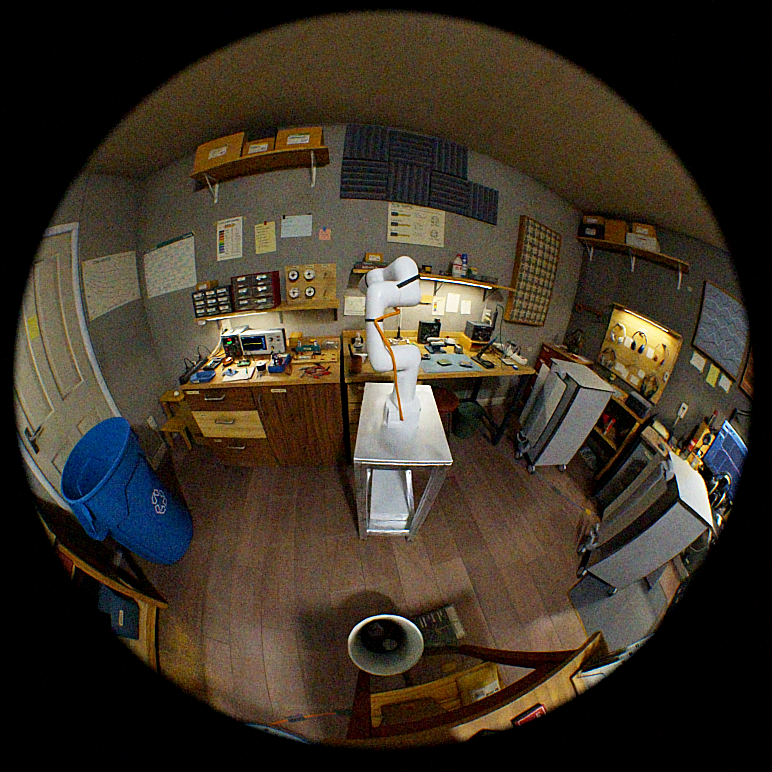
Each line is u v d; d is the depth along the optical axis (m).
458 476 1.460
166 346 1.251
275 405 1.084
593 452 1.539
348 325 1.545
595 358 1.592
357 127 0.755
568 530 0.925
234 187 0.838
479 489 1.349
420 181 1.040
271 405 1.079
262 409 1.037
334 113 0.619
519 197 1.160
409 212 1.187
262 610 0.556
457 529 1.091
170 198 0.674
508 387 2.212
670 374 0.706
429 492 0.720
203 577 0.586
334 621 0.592
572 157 0.519
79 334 0.366
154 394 1.207
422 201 1.137
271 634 0.448
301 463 1.355
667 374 0.724
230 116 0.367
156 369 1.243
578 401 1.065
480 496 1.296
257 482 1.273
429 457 0.635
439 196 1.131
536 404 1.364
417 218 1.217
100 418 0.571
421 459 0.628
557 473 1.394
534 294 1.594
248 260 1.147
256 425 1.128
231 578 0.656
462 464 1.560
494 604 0.635
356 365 1.084
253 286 1.032
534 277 1.507
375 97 0.485
